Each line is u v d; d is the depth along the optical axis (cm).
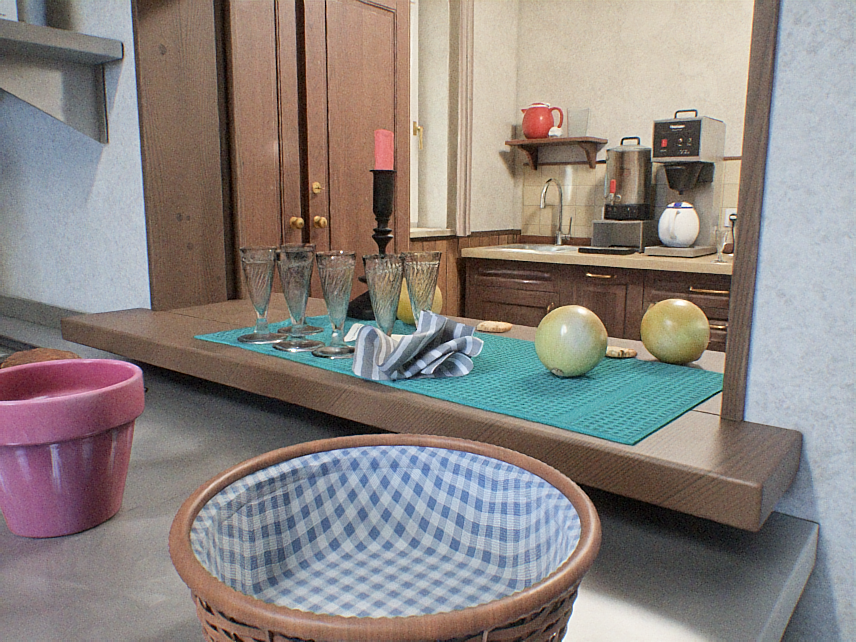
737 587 50.4
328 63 201.6
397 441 54.6
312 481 52.2
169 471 71.4
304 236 204.3
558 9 364.3
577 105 364.9
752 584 50.8
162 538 57.3
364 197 219.6
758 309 61.7
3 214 161.5
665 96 336.1
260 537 48.5
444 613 31.2
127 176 125.1
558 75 369.3
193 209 126.6
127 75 120.7
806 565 56.9
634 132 347.9
